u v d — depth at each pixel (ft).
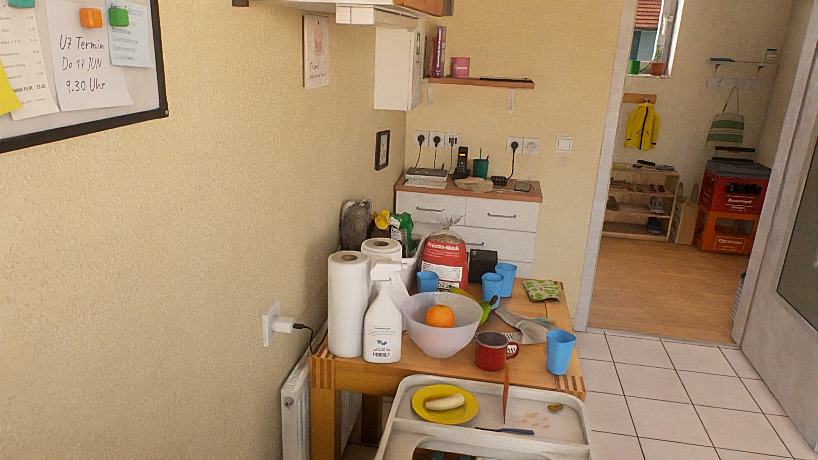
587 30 9.302
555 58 9.512
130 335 2.809
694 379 9.451
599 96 9.578
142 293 2.874
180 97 3.047
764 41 15.110
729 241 15.190
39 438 2.282
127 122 2.566
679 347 10.438
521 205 9.193
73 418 2.464
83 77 2.294
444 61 9.762
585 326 10.926
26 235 2.124
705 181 15.590
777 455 7.759
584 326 10.840
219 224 3.615
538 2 9.297
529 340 5.327
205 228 3.444
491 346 4.782
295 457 5.079
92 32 2.321
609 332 10.865
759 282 9.949
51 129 2.149
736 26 15.112
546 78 9.631
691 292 12.806
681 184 15.920
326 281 6.139
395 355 4.906
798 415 8.295
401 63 7.350
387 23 3.793
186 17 3.033
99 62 2.376
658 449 7.773
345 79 6.137
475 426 4.315
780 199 9.611
